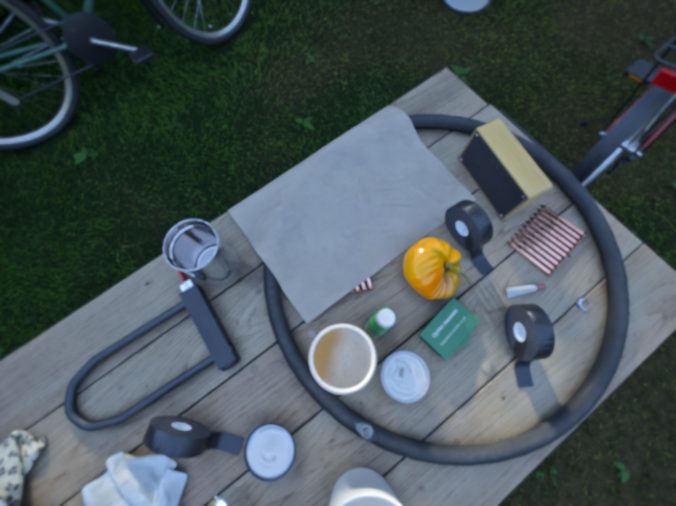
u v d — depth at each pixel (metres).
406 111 0.661
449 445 0.470
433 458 0.456
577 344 0.523
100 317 0.549
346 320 0.541
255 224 0.584
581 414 0.469
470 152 0.582
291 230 0.569
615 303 0.519
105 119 1.606
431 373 0.514
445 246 0.508
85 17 1.325
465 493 0.466
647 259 0.562
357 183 0.606
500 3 1.786
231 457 0.485
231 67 1.688
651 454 1.145
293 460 0.449
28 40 1.686
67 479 0.480
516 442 0.463
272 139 1.555
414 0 1.804
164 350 0.531
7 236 1.432
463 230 0.551
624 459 1.142
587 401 0.474
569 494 1.115
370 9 1.790
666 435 1.162
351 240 0.571
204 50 1.725
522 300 0.545
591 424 1.176
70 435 0.497
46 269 1.382
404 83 1.638
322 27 1.757
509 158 0.521
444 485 0.469
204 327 0.513
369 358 0.436
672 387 1.207
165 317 0.529
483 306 0.543
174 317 0.547
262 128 1.574
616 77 1.626
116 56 1.723
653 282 0.550
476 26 1.740
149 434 0.426
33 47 1.352
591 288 0.558
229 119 1.593
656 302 0.540
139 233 1.425
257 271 0.567
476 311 0.541
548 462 1.144
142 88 1.658
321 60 1.691
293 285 0.551
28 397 0.514
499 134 0.534
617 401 1.197
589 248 0.569
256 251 0.551
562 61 1.661
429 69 1.661
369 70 1.666
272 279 0.536
